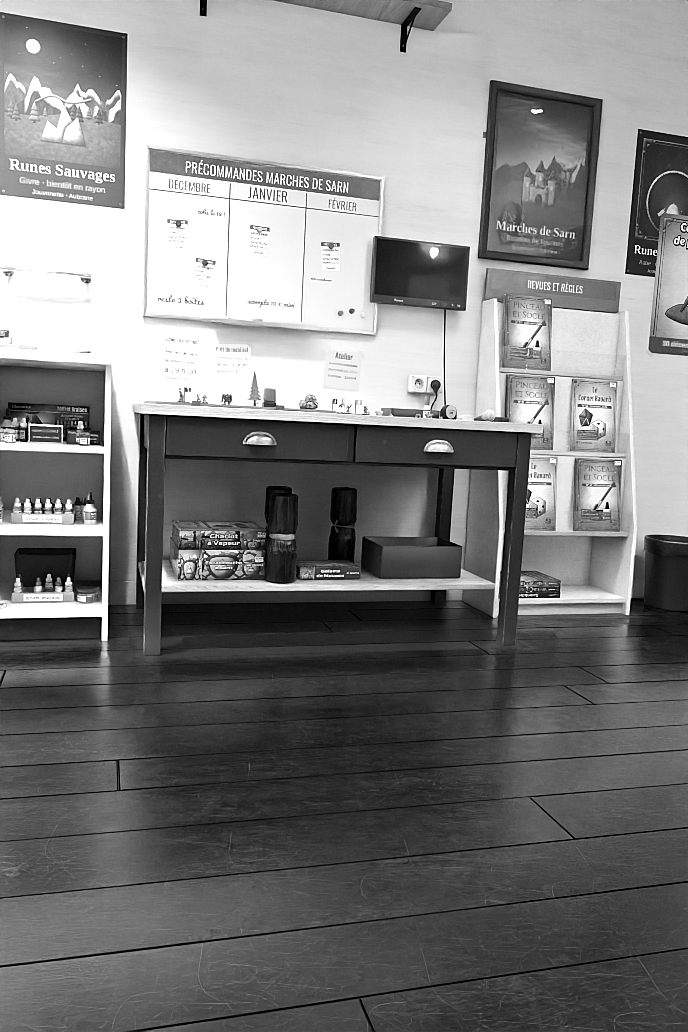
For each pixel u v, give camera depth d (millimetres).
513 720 2149
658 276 3642
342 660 2606
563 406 3435
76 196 2966
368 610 3309
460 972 1149
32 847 1417
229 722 2036
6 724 1950
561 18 3368
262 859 1417
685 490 3828
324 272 3232
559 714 2212
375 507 3429
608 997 1114
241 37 3047
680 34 3520
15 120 2882
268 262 3169
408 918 1268
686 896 1368
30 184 2921
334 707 2179
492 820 1598
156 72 2985
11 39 2846
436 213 3335
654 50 3497
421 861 1436
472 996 1103
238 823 1536
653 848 1520
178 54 2997
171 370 3134
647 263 3619
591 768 1868
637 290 3625
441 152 3307
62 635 2684
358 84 3184
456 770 1820
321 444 2607
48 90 2897
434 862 1435
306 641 2808
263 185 3126
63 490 3068
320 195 3189
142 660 2500
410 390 3366
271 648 2702
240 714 2093
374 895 1325
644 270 3620
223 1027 1024
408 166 3278
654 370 3701
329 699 2240
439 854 1463
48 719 1994
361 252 3261
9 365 2912
